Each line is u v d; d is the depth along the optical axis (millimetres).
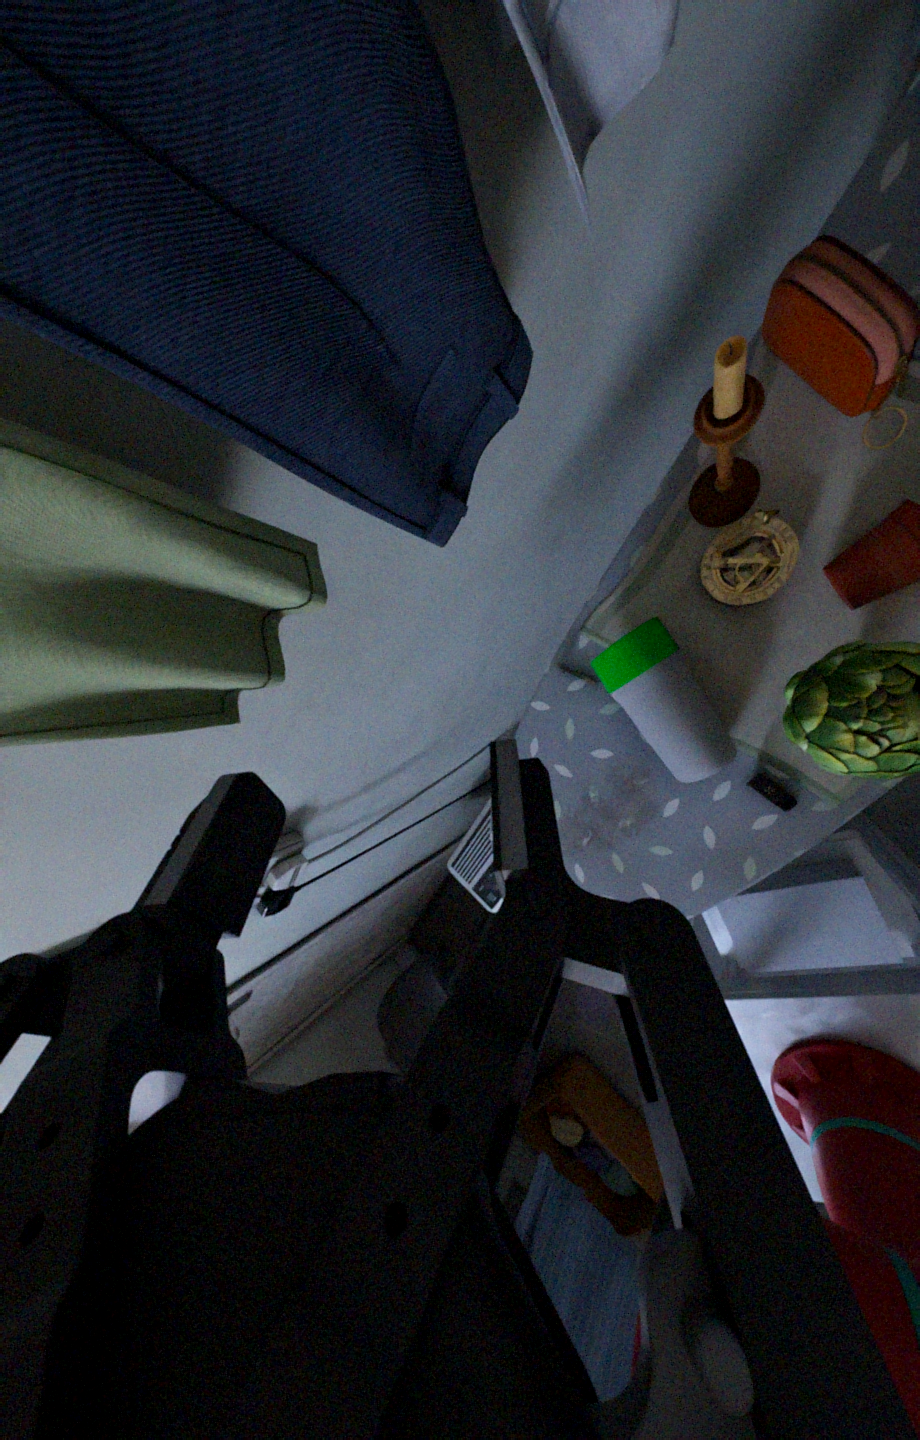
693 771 377
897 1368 278
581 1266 1149
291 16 124
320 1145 51
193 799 414
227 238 145
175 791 391
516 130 258
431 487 275
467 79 226
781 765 393
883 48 468
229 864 95
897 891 946
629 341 464
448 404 251
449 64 218
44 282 125
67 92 109
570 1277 1083
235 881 96
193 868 85
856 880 891
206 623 228
